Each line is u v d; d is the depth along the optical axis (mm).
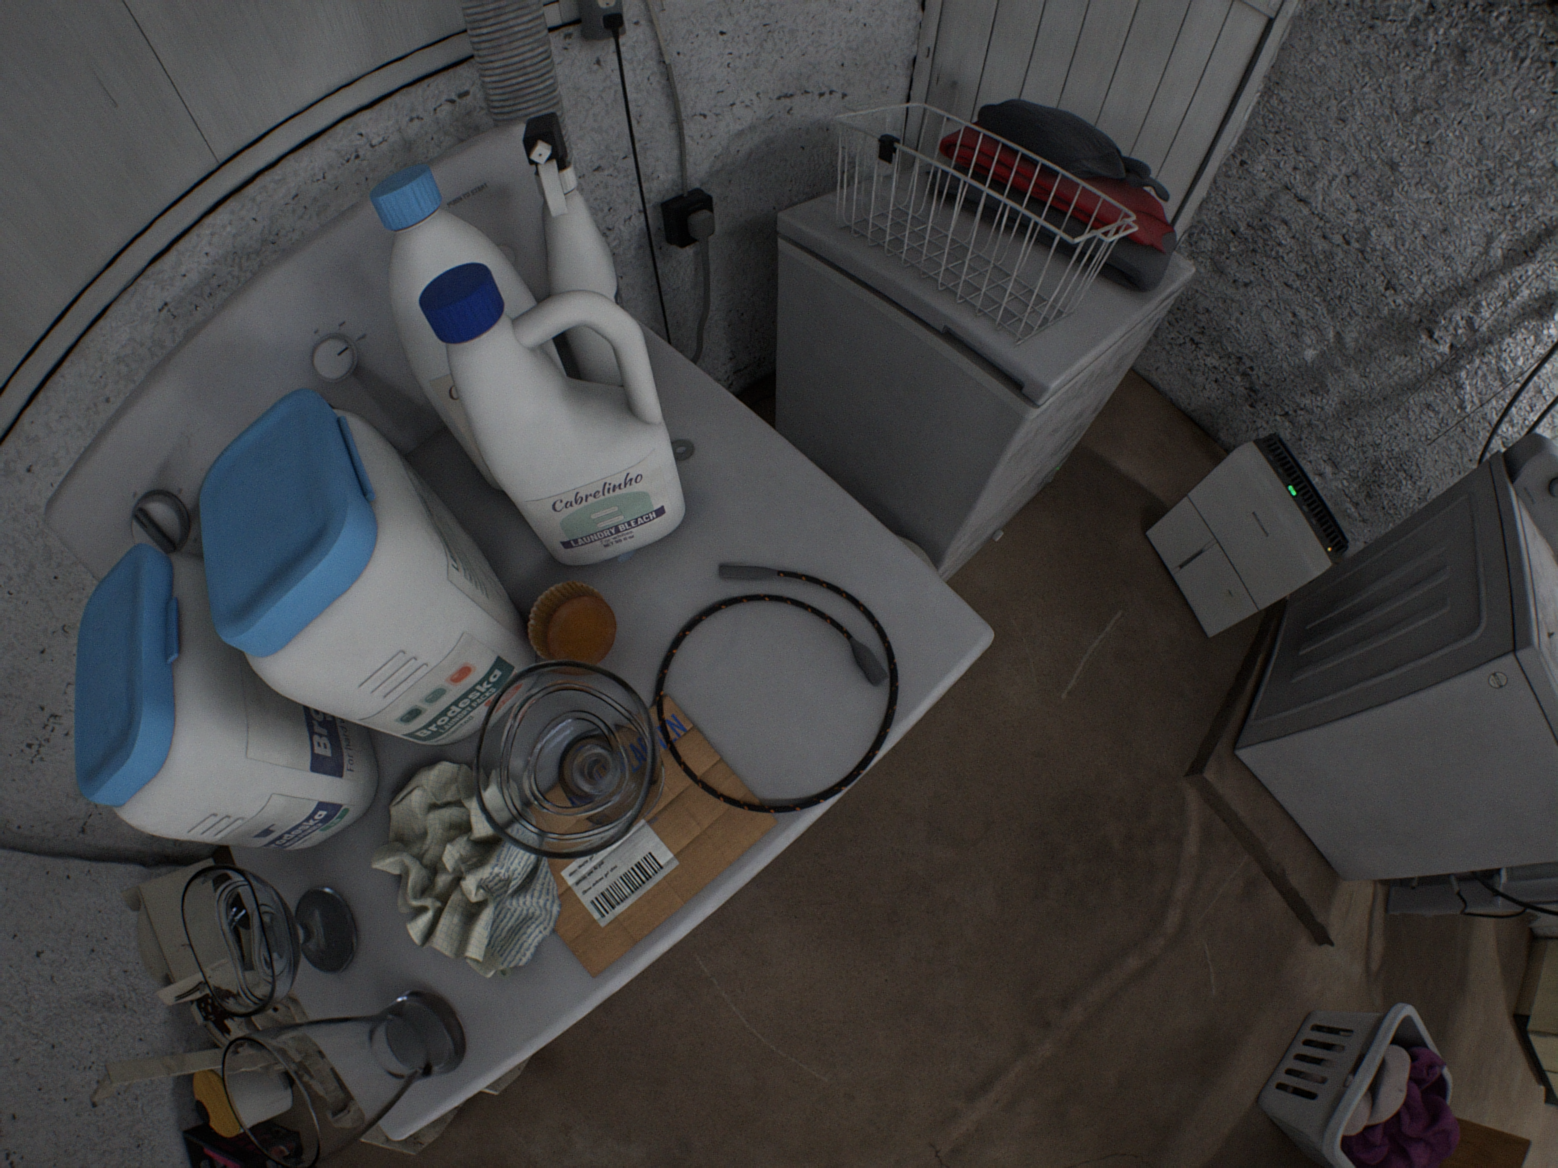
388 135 503
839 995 1091
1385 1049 580
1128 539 1527
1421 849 711
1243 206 1031
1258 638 1382
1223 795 1172
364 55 363
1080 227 715
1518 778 414
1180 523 1344
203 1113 601
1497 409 631
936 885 1182
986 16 815
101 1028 496
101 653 183
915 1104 984
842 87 960
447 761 387
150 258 335
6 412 242
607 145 773
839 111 1013
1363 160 601
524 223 452
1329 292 972
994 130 691
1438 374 775
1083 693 1349
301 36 277
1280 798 1112
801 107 947
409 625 255
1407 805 721
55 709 501
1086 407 1026
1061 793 1255
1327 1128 556
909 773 1279
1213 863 1166
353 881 348
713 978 1104
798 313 937
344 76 369
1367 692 777
